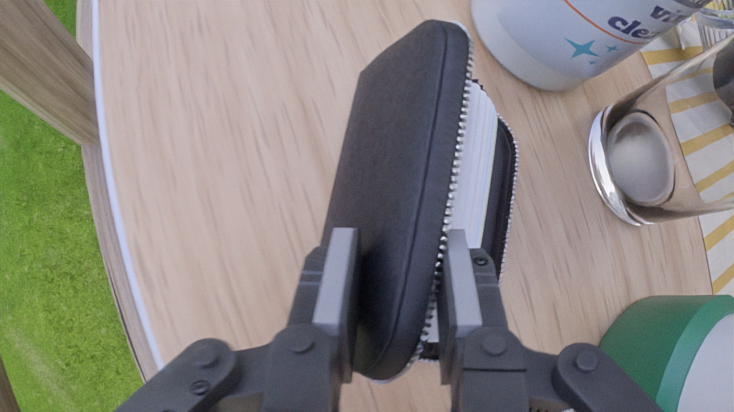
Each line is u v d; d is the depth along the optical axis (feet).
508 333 0.266
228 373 0.243
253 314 0.538
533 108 0.655
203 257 0.538
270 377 0.242
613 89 0.697
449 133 0.357
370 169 0.445
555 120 0.659
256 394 0.250
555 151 0.650
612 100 0.692
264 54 0.593
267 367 0.248
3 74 0.938
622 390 0.213
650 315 0.543
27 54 0.976
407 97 0.412
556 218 0.632
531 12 0.504
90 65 1.471
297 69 0.598
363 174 0.462
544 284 0.613
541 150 0.645
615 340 0.571
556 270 0.619
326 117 0.594
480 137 0.464
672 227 0.679
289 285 0.552
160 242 0.530
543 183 0.637
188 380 0.236
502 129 0.614
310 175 0.578
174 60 0.569
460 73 0.369
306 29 0.610
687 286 0.669
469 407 0.220
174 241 0.534
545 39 0.524
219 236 0.546
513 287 0.603
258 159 0.570
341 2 0.626
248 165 0.566
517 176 0.630
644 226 0.664
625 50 0.482
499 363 0.245
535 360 0.263
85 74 1.358
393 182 0.392
